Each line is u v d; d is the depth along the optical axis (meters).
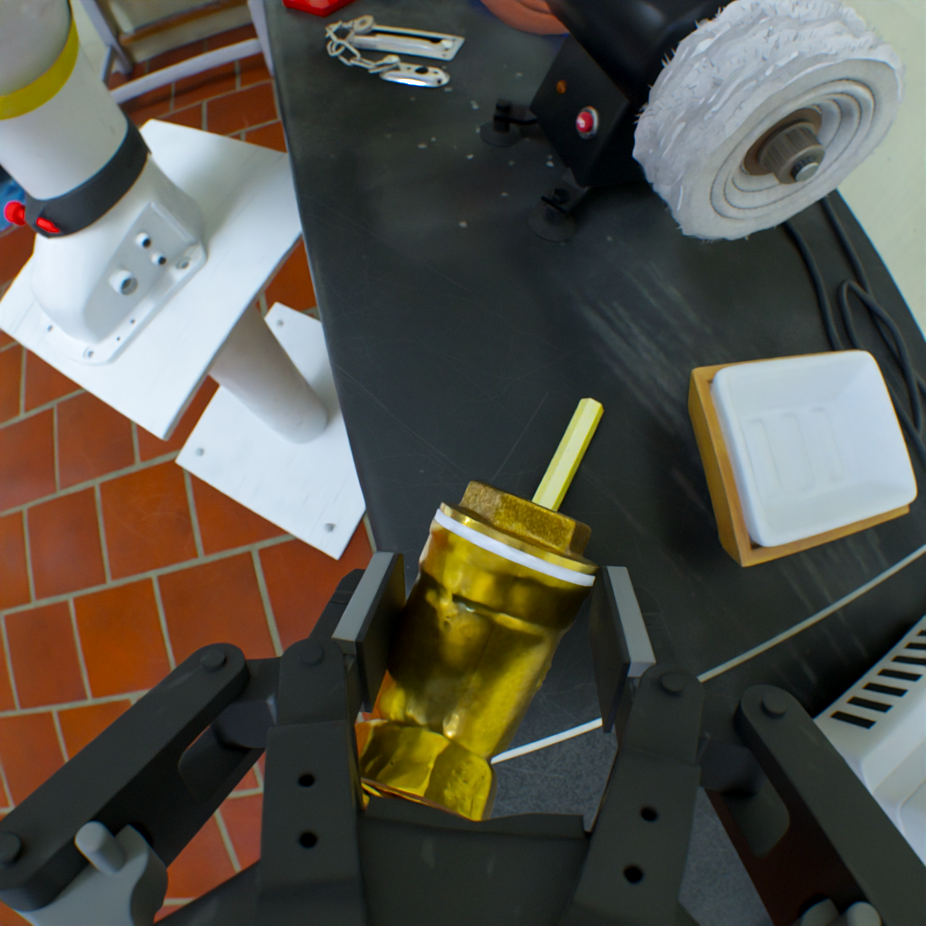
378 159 0.298
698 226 0.192
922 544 0.234
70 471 1.051
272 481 1.042
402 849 0.052
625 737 0.068
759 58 0.118
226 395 1.092
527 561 0.101
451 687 0.101
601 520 0.239
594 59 0.207
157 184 0.375
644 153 0.181
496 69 0.328
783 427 0.227
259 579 1.001
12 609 0.956
